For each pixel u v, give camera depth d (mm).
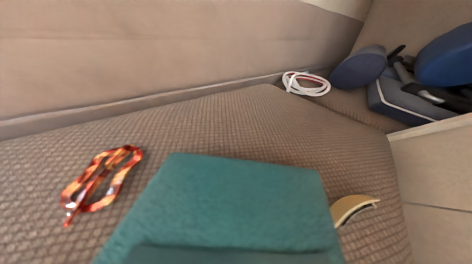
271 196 92
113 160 128
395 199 168
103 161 131
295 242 75
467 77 312
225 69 278
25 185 114
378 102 313
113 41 160
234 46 262
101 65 166
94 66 162
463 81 322
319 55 492
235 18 233
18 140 144
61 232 98
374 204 143
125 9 152
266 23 275
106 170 121
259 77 357
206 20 208
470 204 149
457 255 132
